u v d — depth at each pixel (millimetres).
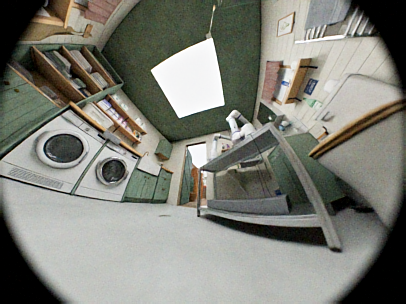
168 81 1372
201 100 1759
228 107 1843
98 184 568
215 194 1166
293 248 125
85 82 543
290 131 810
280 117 916
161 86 1447
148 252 178
